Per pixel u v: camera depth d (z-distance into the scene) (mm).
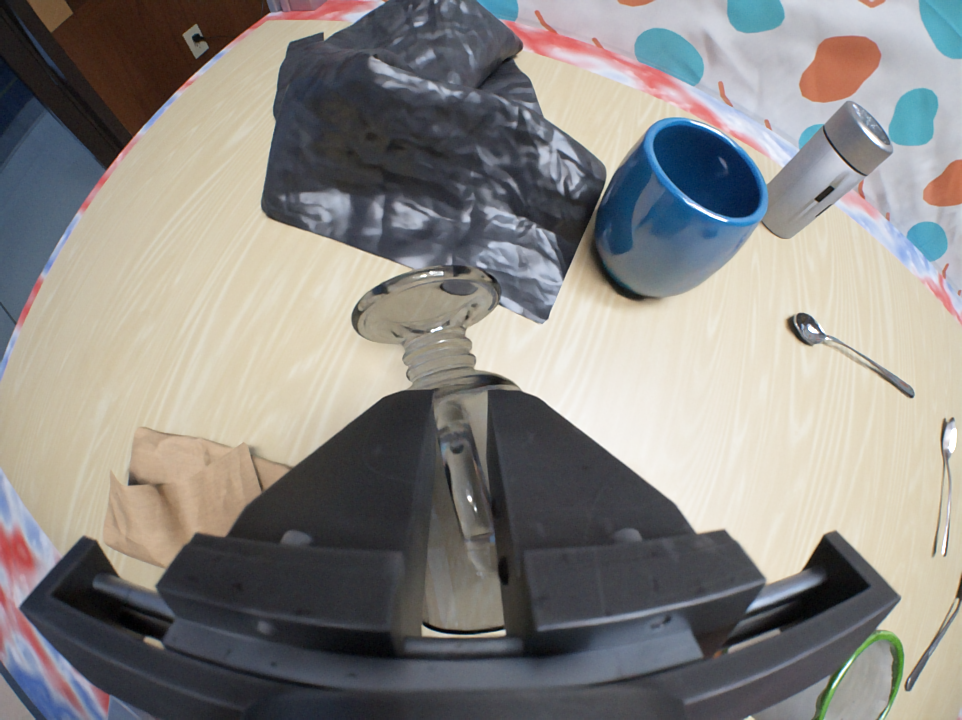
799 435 210
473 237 230
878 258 264
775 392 218
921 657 149
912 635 159
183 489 180
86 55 489
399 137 192
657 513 63
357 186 222
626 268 196
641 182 154
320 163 207
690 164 185
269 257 227
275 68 287
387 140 193
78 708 123
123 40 568
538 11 299
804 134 279
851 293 247
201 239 230
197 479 183
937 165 188
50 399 191
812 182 194
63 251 226
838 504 197
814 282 245
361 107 174
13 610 136
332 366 210
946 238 238
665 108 287
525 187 219
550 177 210
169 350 208
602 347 220
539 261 229
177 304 216
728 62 261
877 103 193
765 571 185
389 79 160
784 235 248
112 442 188
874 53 156
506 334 219
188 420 197
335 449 83
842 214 274
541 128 196
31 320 207
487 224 232
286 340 213
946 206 211
